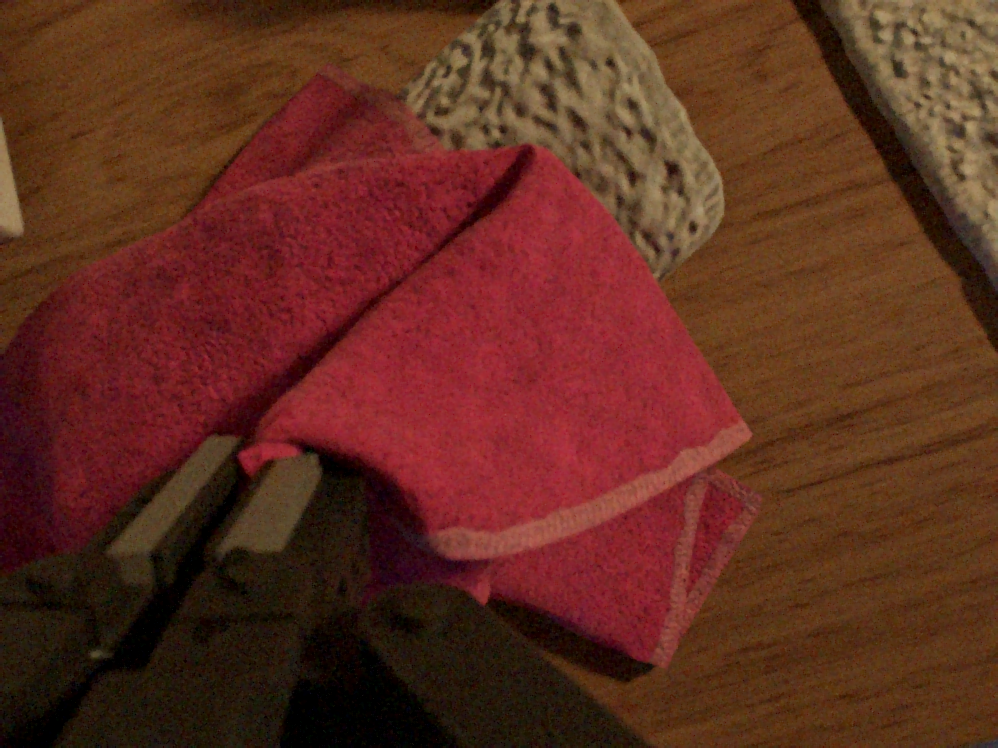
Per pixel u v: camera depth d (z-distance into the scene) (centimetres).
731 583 21.7
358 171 15.8
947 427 21.3
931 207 22.0
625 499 14.9
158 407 16.4
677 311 22.7
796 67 23.0
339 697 8.0
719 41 23.5
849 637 21.1
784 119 22.9
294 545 10.4
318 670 8.2
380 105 18.6
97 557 9.2
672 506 21.2
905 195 22.1
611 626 21.1
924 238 21.9
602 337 15.5
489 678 7.3
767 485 21.8
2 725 7.0
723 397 17.8
